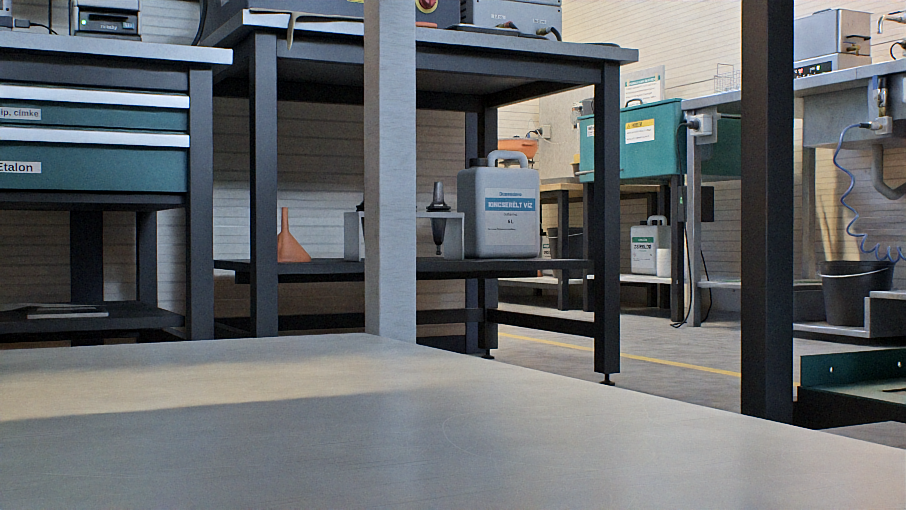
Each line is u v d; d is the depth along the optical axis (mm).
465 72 2216
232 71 2255
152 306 2268
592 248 4794
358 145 2888
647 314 4634
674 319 4210
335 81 2655
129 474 487
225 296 2721
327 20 2023
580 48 2295
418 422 623
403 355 982
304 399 714
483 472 489
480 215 2533
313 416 645
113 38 1929
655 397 719
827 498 439
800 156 4446
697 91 5056
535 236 2603
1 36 1755
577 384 784
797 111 4015
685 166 4193
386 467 501
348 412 660
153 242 2483
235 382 799
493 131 2909
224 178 2716
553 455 527
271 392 747
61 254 2533
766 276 1207
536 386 774
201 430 599
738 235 4800
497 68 2250
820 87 3377
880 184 3510
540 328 2643
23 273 2494
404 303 1197
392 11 1185
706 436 577
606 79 2365
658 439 569
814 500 436
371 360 943
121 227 2597
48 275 2520
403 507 426
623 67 5610
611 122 2373
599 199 2385
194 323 1940
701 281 3987
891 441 1728
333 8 2144
